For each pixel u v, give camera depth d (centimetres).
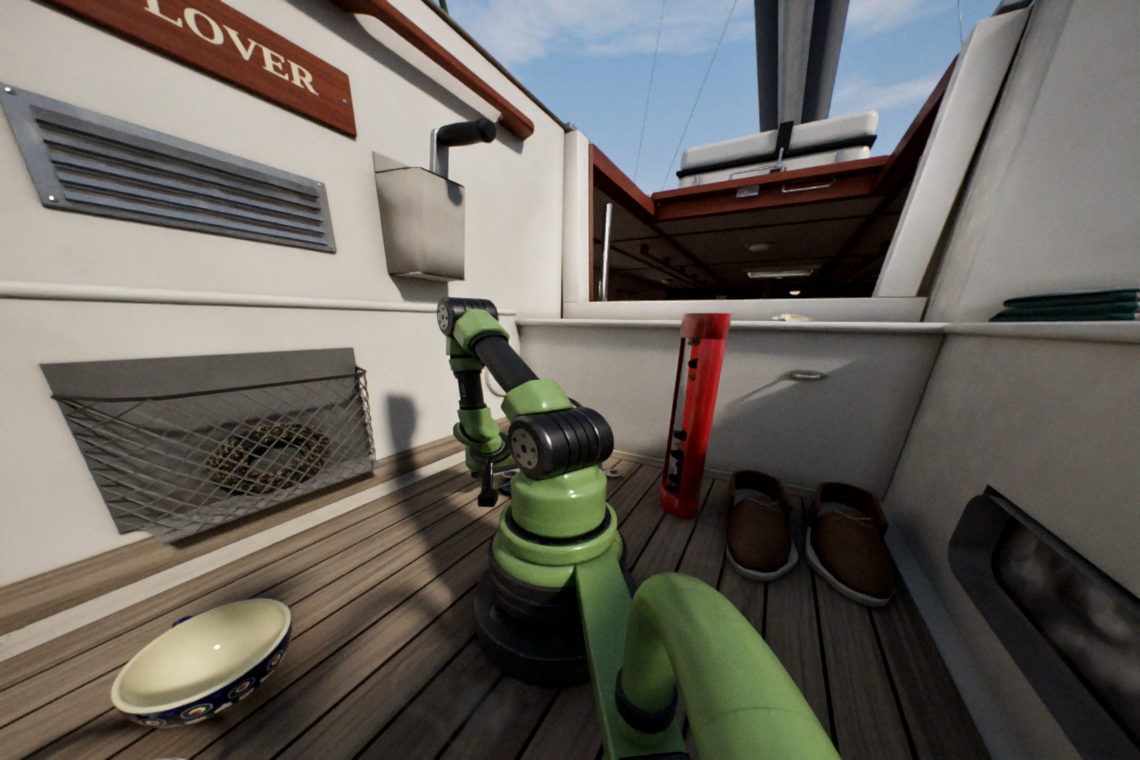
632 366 84.5
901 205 145.1
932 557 47.2
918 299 73.6
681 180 171.7
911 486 57.5
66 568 37.9
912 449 60.0
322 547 51.3
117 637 36.5
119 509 40.4
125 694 27.3
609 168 116.5
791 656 35.5
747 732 6.6
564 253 108.8
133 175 36.3
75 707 30.0
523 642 32.5
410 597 42.4
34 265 33.2
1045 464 32.5
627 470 79.6
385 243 60.6
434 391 76.2
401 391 69.3
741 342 71.7
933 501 50.0
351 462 61.4
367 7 48.9
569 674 31.5
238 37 41.1
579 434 30.4
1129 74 48.5
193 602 41.1
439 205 59.7
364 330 60.8
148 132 37.0
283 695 31.1
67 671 33.0
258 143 44.9
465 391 48.5
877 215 156.9
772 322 66.6
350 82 52.2
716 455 80.6
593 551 31.8
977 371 46.2
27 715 29.4
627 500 66.2
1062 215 54.4
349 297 57.7
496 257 84.6
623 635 24.6
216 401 45.8
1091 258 54.2
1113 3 47.6
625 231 192.9
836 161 140.8
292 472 48.2
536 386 33.4
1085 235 53.9
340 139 52.5
